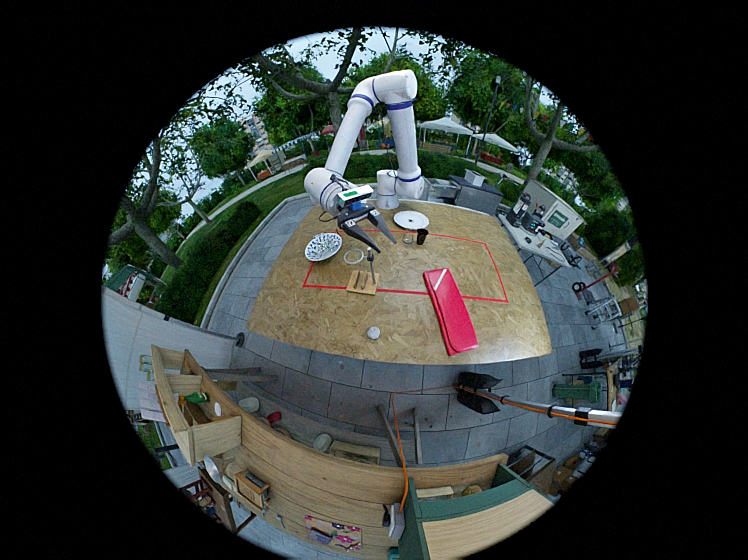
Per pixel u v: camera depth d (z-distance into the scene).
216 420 0.224
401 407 0.985
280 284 0.680
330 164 0.349
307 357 1.247
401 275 0.632
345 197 0.230
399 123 0.287
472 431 0.762
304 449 0.289
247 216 2.569
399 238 0.750
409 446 0.617
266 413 0.741
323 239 0.758
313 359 1.236
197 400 0.254
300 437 0.666
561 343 0.877
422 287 0.595
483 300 0.538
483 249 0.682
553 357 0.845
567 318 0.991
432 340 0.490
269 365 1.214
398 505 0.142
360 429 0.911
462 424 0.820
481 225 0.800
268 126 5.163
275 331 0.556
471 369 1.052
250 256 2.184
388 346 0.497
